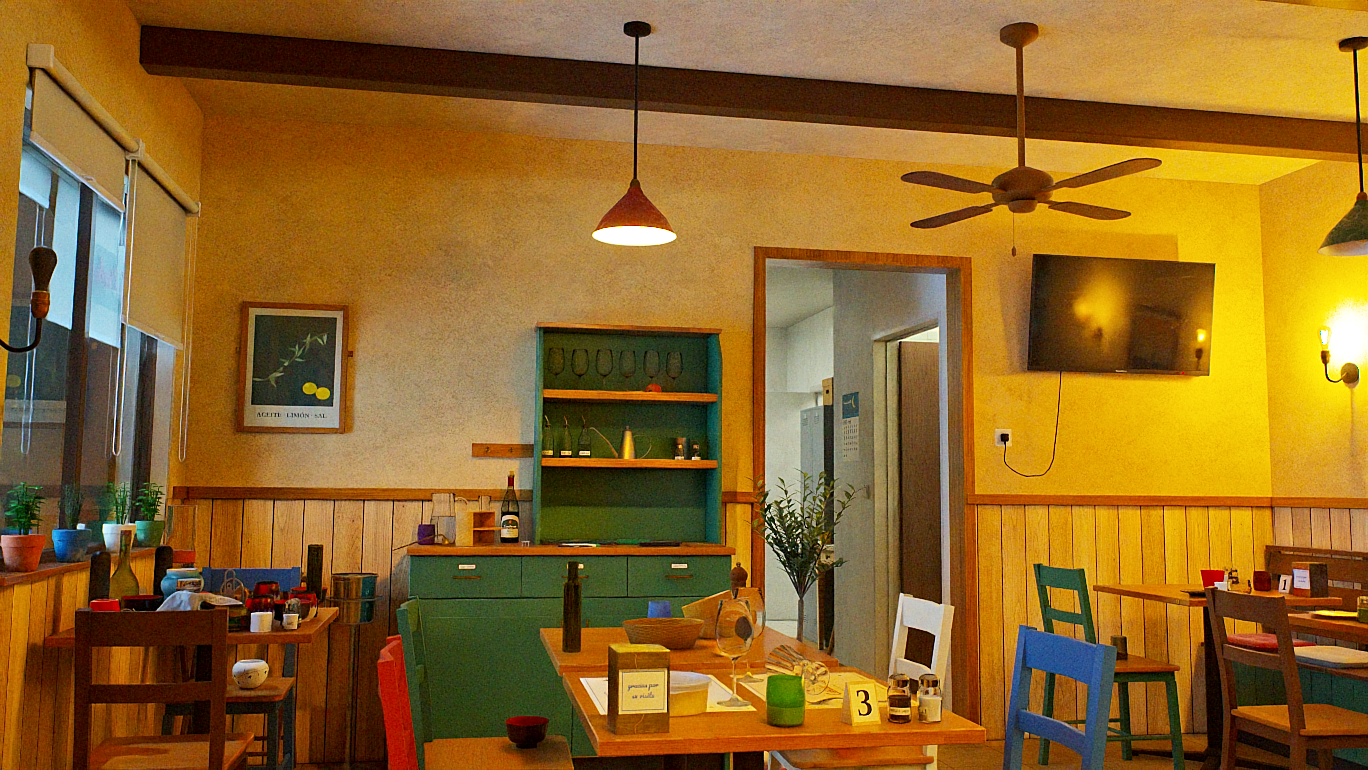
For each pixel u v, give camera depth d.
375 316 4.892
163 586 3.477
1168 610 5.464
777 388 11.019
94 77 3.443
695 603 3.162
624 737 1.896
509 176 5.060
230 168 4.837
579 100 4.217
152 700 2.752
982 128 4.496
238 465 4.729
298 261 4.853
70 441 3.599
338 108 4.752
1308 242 5.429
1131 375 5.546
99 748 2.977
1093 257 5.388
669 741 1.896
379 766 4.637
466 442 4.914
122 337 4.107
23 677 3.019
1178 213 5.681
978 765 4.755
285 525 4.741
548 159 5.101
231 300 4.786
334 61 4.011
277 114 4.837
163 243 4.209
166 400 4.465
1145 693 5.400
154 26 3.908
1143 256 5.621
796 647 2.996
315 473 4.784
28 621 3.043
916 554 6.479
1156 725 5.395
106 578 3.276
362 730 4.721
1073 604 5.375
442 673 4.359
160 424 4.453
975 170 5.493
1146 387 5.555
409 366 4.899
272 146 4.879
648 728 1.927
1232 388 5.644
